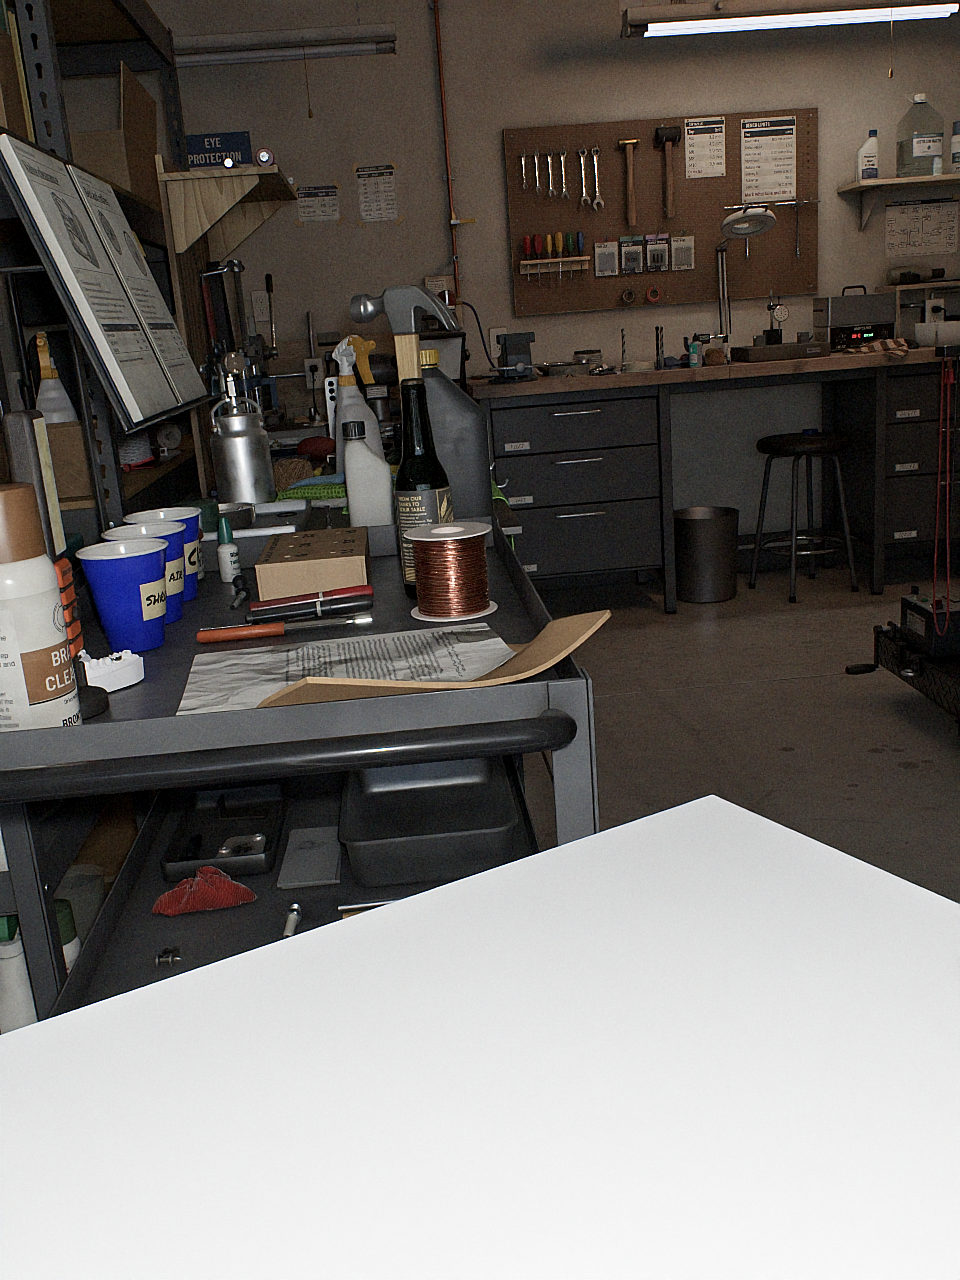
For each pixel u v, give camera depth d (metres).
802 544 5.019
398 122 4.477
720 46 4.493
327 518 1.699
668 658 3.892
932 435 4.363
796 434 4.587
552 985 0.479
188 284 2.153
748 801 2.738
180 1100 0.425
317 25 4.371
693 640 4.076
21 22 1.661
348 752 0.732
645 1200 0.360
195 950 1.219
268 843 1.456
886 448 4.363
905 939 0.492
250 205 2.436
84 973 1.153
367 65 4.419
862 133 4.612
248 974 0.505
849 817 2.614
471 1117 0.403
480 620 1.165
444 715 0.824
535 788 2.909
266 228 4.540
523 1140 0.390
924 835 2.501
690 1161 0.375
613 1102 0.405
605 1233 0.348
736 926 0.513
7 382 4.251
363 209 4.547
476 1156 0.384
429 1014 0.465
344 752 0.732
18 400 4.255
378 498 1.632
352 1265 0.344
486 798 1.544
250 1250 0.352
